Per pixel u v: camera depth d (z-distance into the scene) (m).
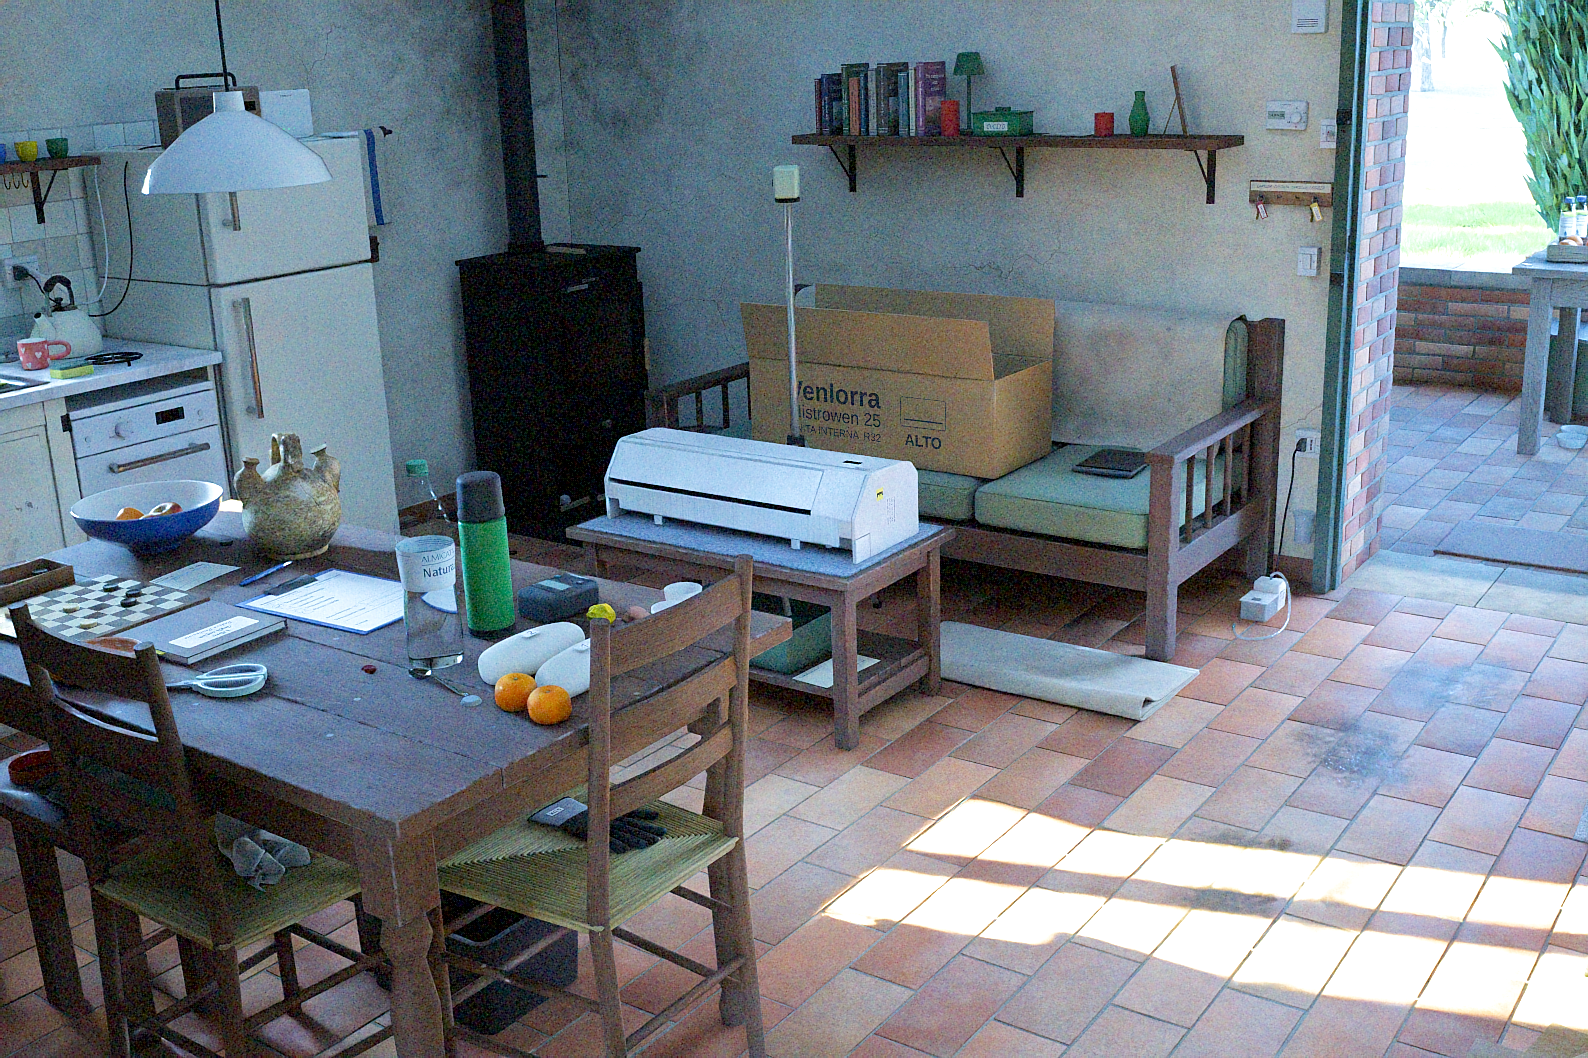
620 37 6.050
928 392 4.762
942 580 5.170
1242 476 4.832
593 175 6.299
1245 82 4.744
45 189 4.617
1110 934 3.111
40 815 2.742
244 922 2.393
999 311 4.978
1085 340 5.055
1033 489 4.606
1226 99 4.790
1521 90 10.918
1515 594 4.849
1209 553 4.633
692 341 6.223
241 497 3.025
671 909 3.263
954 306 5.066
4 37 4.457
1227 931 3.104
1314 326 4.812
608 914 2.366
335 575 2.952
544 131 6.242
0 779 2.887
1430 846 3.389
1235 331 4.799
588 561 4.317
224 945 2.336
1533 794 3.603
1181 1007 2.867
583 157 6.305
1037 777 3.783
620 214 6.270
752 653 2.585
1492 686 4.191
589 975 3.037
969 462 4.741
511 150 5.826
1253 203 4.808
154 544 3.093
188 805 2.255
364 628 2.674
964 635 4.641
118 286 4.717
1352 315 4.702
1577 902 3.144
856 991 2.958
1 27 4.446
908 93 5.190
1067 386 5.130
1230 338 4.802
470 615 2.615
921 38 5.326
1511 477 6.102
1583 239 6.478
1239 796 3.648
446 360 5.999
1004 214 5.317
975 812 3.625
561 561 5.497
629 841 2.588
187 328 4.566
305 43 5.288
